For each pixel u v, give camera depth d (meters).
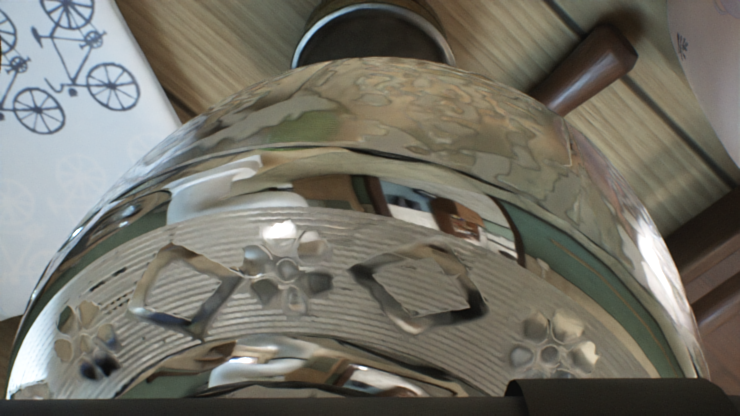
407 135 0.168
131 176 0.181
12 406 0.084
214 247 0.160
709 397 0.080
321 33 0.405
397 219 0.156
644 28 0.429
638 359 0.161
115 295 0.166
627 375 0.160
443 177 0.161
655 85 0.441
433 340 0.157
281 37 0.433
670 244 0.472
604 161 0.196
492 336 0.156
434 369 0.158
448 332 0.156
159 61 0.439
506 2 0.424
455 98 0.183
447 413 0.081
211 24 0.431
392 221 0.157
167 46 0.436
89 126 0.436
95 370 0.170
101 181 0.449
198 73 0.442
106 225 0.171
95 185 0.451
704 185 0.464
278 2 0.426
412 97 0.180
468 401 0.084
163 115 0.431
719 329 0.494
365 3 0.401
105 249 0.168
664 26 0.428
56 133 0.438
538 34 0.431
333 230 0.157
